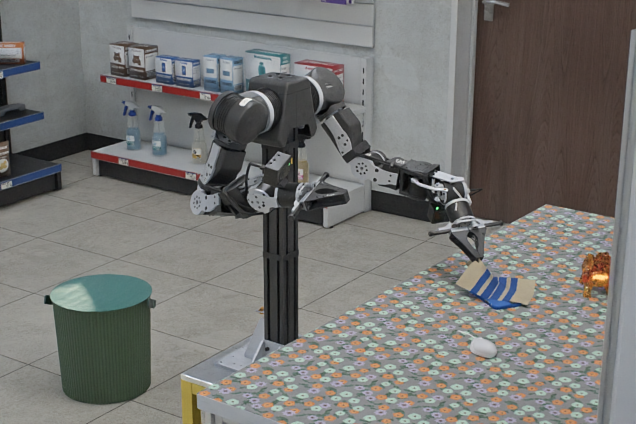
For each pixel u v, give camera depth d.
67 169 6.432
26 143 6.414
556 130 5.353
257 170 5.945
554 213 3.381
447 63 5.380
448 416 2.285
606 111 5.200
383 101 5.619
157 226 5.596
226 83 5.807
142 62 6.068
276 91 2.882
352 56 5.584
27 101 6.362
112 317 3.870
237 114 2.773
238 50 5.939
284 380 2.423
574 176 5.366
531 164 5.466
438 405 2.326
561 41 5.226
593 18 5.119
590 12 5.119
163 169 6.005
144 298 3.945
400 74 5.529
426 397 2.356
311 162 5.880
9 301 4.774
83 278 4.103
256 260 5.194
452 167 5.528
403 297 2.820
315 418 2.277
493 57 5.425
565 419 2.275
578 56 5.202
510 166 5.528
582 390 2.385
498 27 5.372
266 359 2.512
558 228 3.265
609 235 3.215
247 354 3.198
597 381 2.421
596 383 2.413
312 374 2.448
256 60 5.673
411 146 5.602
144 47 6.066
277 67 5.608
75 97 6.632
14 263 5.157
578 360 2.510
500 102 5.467
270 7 5.802
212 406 2.354
